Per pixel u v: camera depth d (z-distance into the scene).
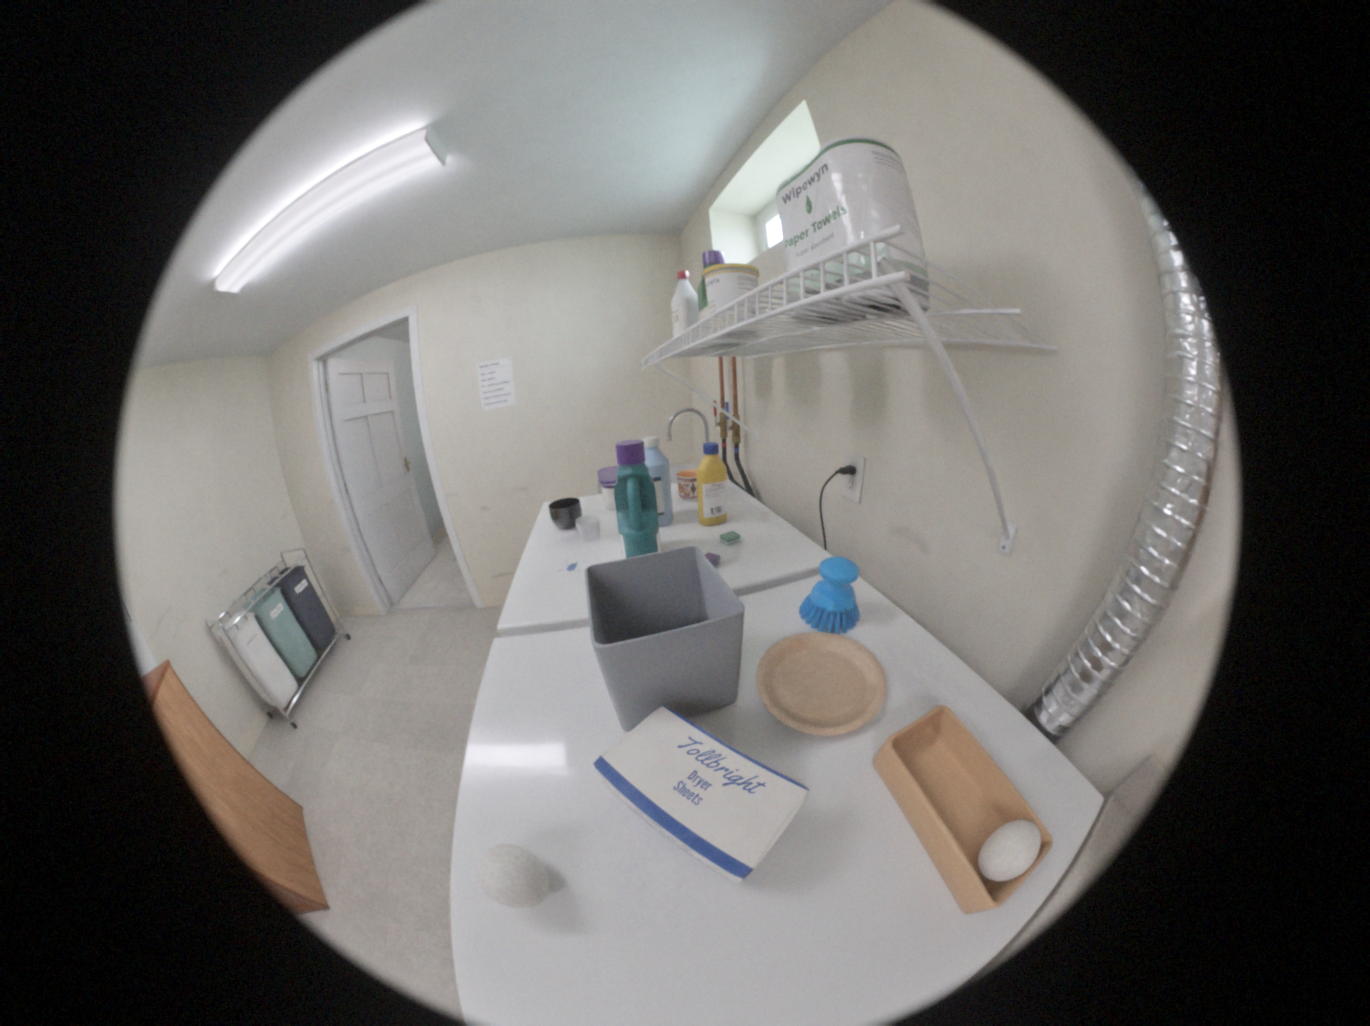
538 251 1.361
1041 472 0.257
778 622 0.484
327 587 1.576
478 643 1.655
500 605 2.031
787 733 0.298
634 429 1.875
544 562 0.711
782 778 0.195
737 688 0.340
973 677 0.285
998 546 0.338
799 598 0.535
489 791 0.219
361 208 0.433
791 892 0.122
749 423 1.209
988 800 0.120
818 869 0.138
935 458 0.461
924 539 0.508
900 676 0.334
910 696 0.299
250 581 0.755
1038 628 0.253
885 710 0.293
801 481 0.929
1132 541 0.091
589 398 1.748
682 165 0.814
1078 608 0.186
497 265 1.326
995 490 0.259
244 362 0.617
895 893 0.084
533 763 0.266
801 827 0.186
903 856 0.118
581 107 0.419
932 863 0.095
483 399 1.584
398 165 0.329
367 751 0.755
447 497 1.705
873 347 0.548
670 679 0.296
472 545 1.847
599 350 1.667
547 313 1.516
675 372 1.815
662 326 1.701
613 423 1.832
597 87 0.342
